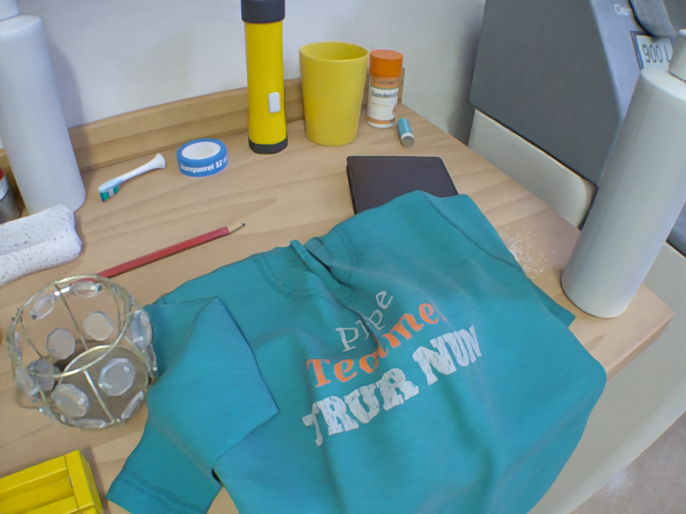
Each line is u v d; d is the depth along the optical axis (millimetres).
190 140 497
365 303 302
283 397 269
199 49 456
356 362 263
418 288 309
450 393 247
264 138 473
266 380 273
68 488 209
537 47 456
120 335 218
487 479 247
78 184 398
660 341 421
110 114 450
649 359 439
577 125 447
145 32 415
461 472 237
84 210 405
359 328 292
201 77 477
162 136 477
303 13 485
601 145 428
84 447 237
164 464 231
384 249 347
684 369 397
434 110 672
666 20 394
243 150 493
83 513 193
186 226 392
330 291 325
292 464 235
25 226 347
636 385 462
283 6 394
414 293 278
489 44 517
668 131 227
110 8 381
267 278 338
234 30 461
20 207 407
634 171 257
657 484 1013
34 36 294
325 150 498
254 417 236
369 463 230
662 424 444
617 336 316
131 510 208
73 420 240
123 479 221
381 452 232
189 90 479
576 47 411
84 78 411
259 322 311
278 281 331
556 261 378
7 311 308
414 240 360
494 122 558
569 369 290
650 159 244
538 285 355
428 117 675
